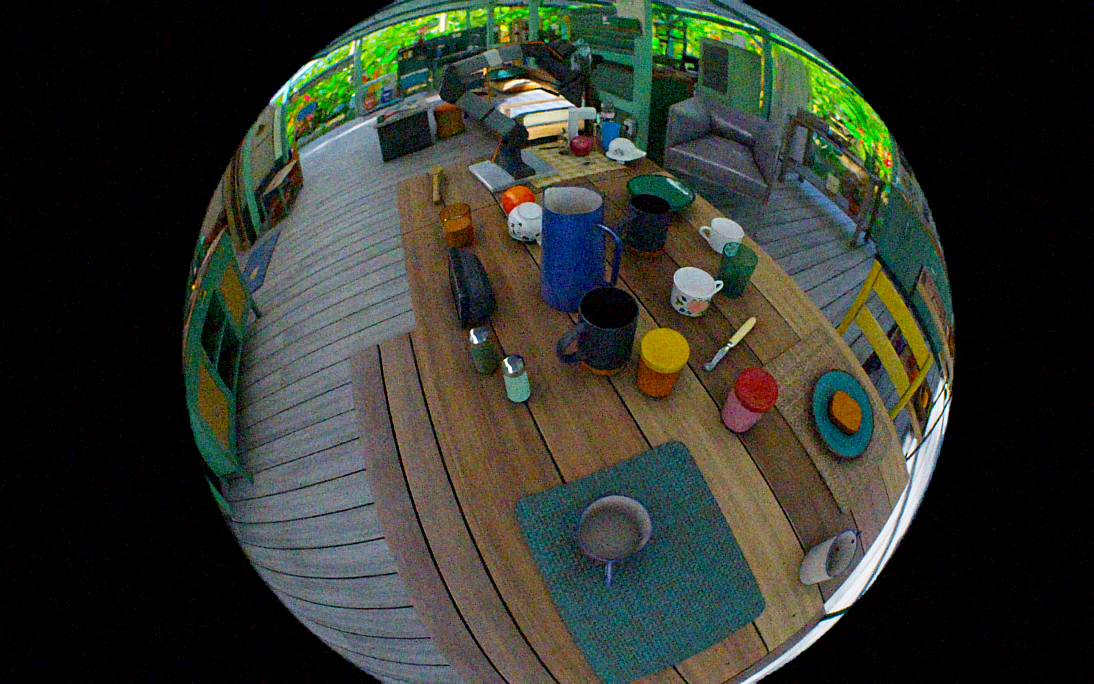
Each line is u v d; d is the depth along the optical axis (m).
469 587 0.622
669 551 0.427
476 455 0.523
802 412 0.546
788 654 0.546
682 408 0.568
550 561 0.425
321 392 1.420
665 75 1.957
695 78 3.039
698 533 0.440
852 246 2.198
